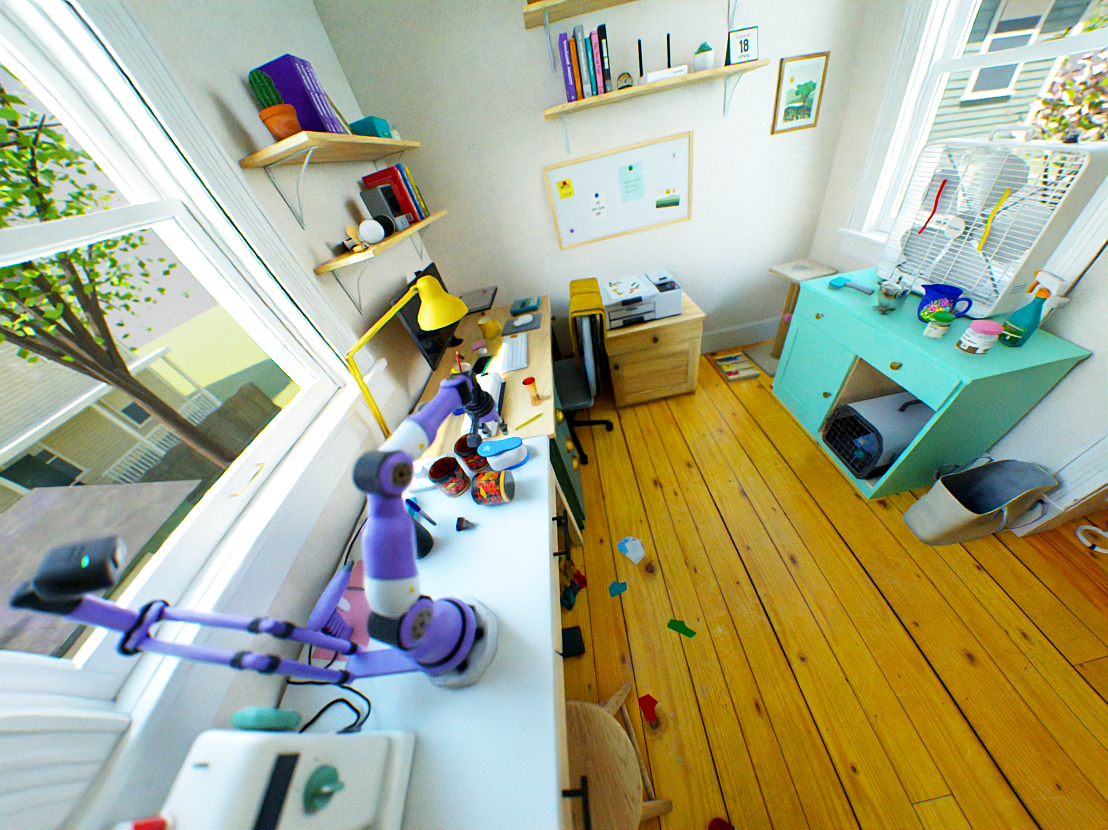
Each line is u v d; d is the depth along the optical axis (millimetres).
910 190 1081
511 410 1109
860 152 1377
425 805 408
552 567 670
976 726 742
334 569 770
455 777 429
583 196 1583
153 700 366
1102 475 792
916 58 1013
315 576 714
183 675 404
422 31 1116
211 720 437
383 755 419
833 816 701
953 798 662
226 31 666
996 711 750
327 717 513
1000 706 755
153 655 417
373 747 409
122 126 499
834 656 950
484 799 405
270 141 789
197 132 578
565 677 1073
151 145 529
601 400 2185
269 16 806
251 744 286
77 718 302
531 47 1186
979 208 890
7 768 256
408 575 405
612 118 1376
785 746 826
